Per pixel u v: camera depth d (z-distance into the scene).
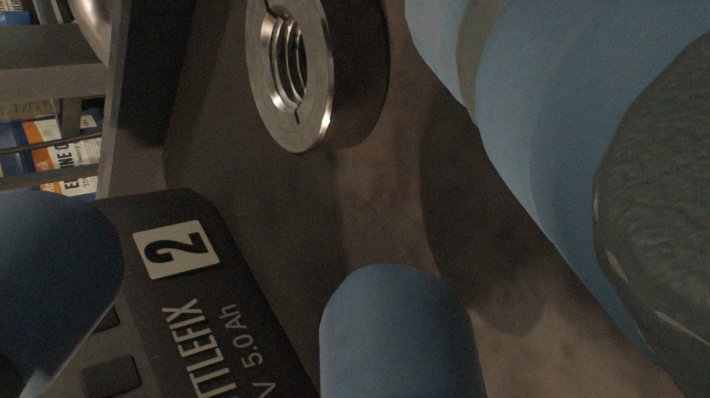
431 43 0.064
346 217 0.149
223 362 0.177
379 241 0.138
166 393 0.168
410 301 0.099
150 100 0.244
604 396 0.094
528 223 0.100
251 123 0.186
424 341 0.095
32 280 0.094
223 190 0.217
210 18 0.198
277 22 0.136
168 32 0.216
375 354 0.094
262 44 0.139
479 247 0.111
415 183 0.123
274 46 0.140
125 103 0.240
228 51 0.190
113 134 0.255
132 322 0.182
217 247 0.208
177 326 0.182
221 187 0.218
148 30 0.212
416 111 0.119
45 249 0.097
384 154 0.130
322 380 0.100
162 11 0.207
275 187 0.180
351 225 0.147
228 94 0.197
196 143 0.232
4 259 0.094
